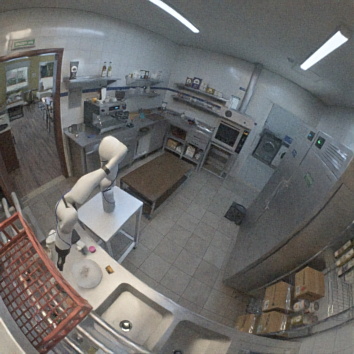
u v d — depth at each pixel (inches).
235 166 142.52
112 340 21.11
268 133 185.27
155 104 140.35
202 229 89.83
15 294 6.59
